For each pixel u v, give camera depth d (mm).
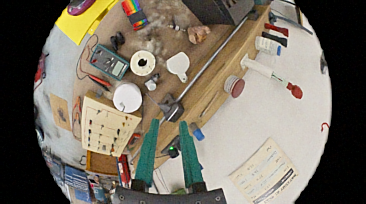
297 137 154
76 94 237
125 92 327
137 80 379
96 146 373
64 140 756
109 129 373
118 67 282
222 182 315
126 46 278
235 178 285
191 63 457
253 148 299
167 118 399
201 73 405
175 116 407
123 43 265
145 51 295
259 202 131
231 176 301
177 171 497
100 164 754
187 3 243
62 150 712
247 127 355
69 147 891
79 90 242
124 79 347
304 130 130
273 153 221
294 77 219
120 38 236
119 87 324
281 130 233
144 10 220
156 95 469
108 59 242
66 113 708
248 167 273
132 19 208
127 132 440
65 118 710
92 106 274
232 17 193
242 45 300
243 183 248
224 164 355
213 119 490
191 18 314
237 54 310
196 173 69
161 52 360
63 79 509
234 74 370
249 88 406
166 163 576
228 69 333
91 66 236
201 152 459
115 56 254
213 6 195
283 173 136
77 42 153
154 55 354
